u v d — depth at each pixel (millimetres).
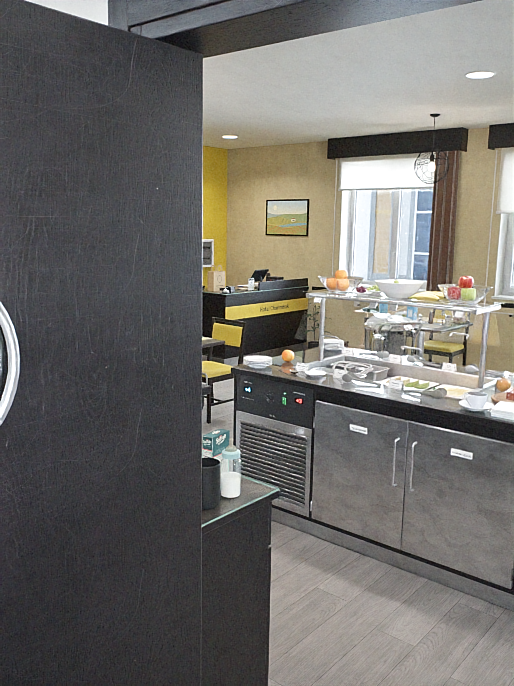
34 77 1007
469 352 7727
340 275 3843
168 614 1397
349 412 3371
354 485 3408
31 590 1122
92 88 1089
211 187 9578
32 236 1039
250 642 2011
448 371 3802
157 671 1393
